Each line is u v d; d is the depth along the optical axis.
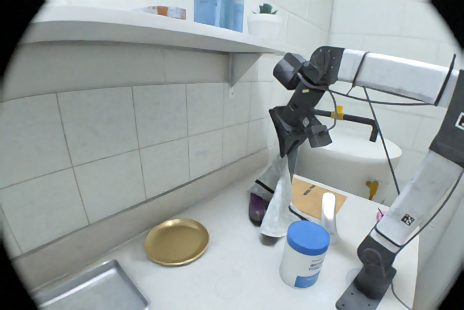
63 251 0.422
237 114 0.777
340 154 0.897
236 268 0.497
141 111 0.496
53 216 0.401
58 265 0.417
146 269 0.476
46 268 0.396
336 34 1.221
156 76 0.504
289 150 0.561
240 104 0.774
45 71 0.330
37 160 0.356
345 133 1.106
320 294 0.437
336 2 1.162
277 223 0.555
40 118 0.343
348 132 1.135
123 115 0.466
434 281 0.949
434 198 0.305
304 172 1.080
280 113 0.522
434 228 1.150
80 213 0.446
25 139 0.331
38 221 0.378
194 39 0.386
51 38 0.294
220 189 0.808
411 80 0.296
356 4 1.101
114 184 0.493
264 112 0.916
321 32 1.154
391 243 0.363
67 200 0.417
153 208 0.589
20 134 0.322
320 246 0.406
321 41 1.186
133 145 0.505
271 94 0.918
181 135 0.608
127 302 0.393
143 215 0.569
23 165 0.338
